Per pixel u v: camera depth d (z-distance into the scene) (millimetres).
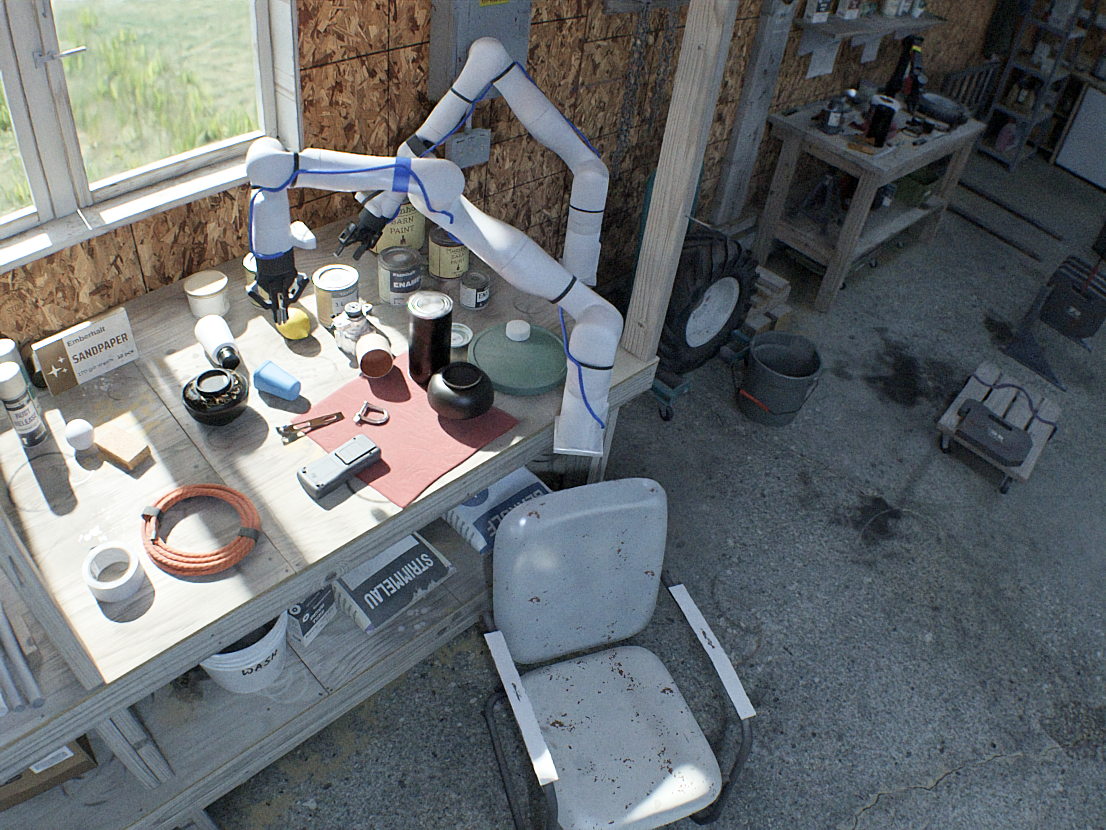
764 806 2199
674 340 3159
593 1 2513
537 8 2370
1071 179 6335
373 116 2203
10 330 1758
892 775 2294
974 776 2301
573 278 1533
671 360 3274
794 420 3440
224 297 1935
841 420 3478
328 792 2096
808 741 2363
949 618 2752
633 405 3389
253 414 1724
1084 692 2554
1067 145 6313
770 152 4018
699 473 3147
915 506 3146
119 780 1601
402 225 2136
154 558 1411
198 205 1968
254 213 1355
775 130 3823
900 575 2878
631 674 2033
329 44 1953
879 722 2427
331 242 2247
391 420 1756
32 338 1818
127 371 1777
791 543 2938
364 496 1596
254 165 1273
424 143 1976
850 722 2421
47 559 1384
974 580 2893
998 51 5315
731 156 3693
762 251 4193
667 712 1951
